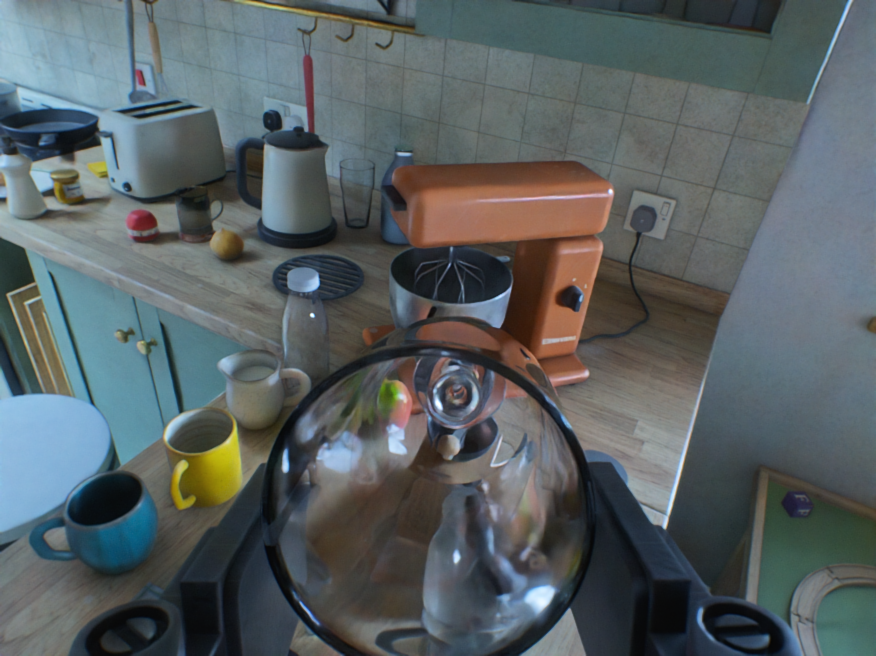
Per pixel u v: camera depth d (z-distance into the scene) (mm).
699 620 75
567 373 966
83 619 602
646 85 1102
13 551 657
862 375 1168
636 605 81
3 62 2005
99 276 1191
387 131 1413
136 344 1306
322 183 1287
